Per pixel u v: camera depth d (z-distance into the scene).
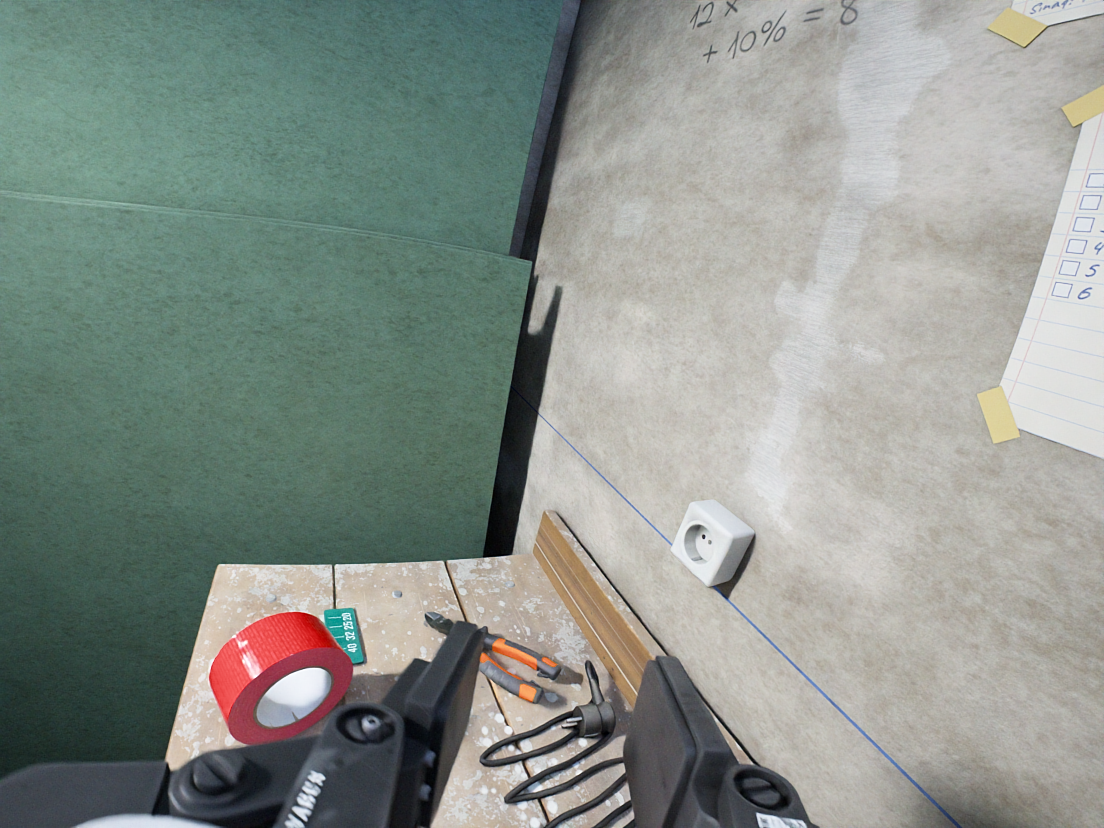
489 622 0.542
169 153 0.492
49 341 0.402
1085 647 0.141
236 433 0.559
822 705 0.274
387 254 0.584
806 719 0.284
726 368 0.411
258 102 0.524
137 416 0.484
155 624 0.565
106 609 0.520
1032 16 0.155
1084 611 0.144
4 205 0.334
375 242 0.571
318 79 0.549
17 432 0.406
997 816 0.156
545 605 0.598
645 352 0.528
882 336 0.267
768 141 0.354
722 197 0.413
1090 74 0.138
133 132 0.457
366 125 0.609
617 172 0.592
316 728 0.336
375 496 0.688
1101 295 0.146
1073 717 0.139
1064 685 0.145
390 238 0.578
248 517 0.600
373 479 0.678
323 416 0.613
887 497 0.258
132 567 0.527
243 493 0.586
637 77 0.546
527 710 0.422
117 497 0.494
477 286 0.657
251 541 0.611
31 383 0.402
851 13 0.259
